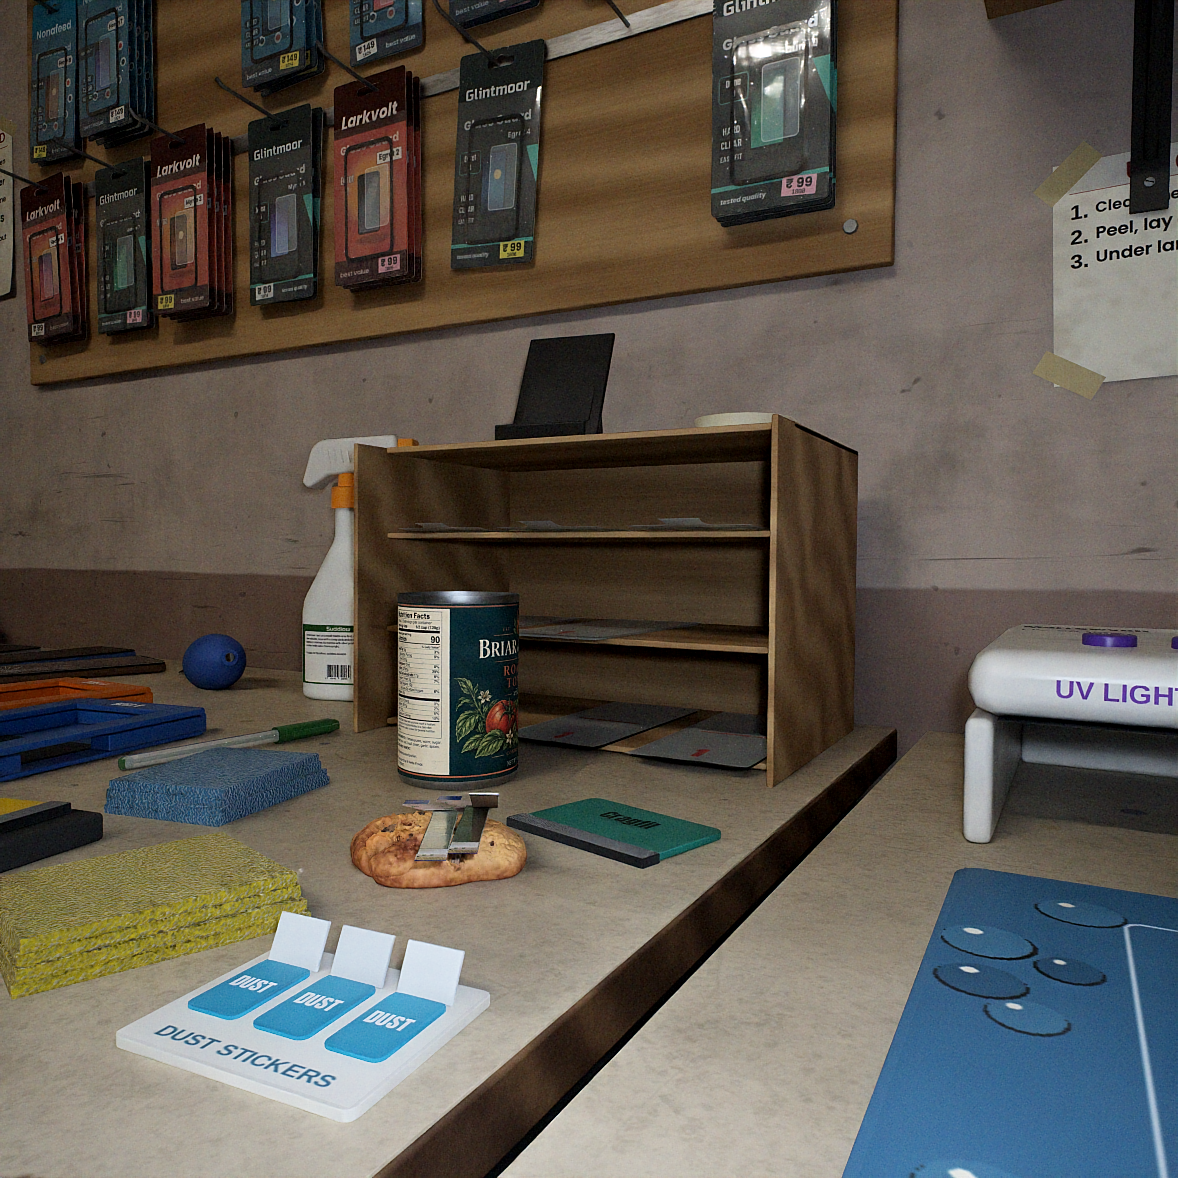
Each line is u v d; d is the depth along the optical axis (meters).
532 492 0.776
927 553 0.667
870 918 0.312
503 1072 0.220
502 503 0.778
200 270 0.962
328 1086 0.205
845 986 0.262
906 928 0.303
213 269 0.967
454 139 0.846
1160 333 0.593
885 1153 0.185
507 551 0.786
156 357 1.057
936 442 0.662
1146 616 0.602
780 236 0.700
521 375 0.833
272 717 0.687
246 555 1.012
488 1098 0.214
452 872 0.336
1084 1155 0.185
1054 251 0.623
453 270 0.850
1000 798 0.427
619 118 0.764
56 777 0.497
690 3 0.728
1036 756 0.550
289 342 0.954
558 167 0.793
